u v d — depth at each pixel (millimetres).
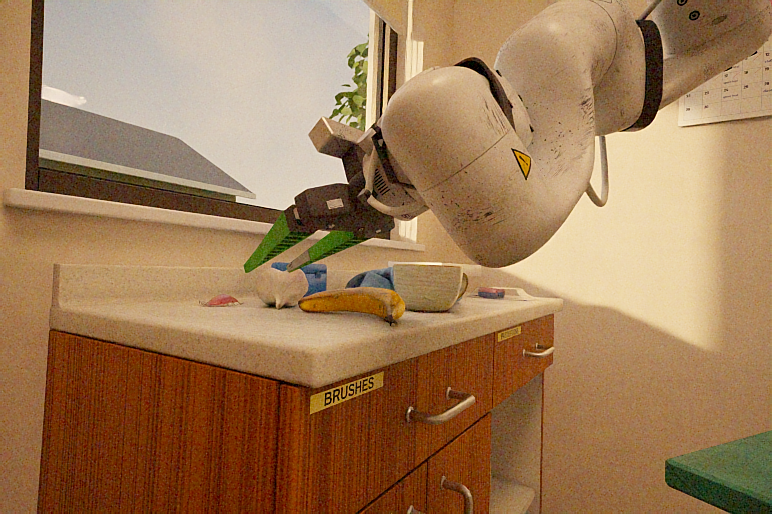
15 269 511
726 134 1106
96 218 580
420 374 492
